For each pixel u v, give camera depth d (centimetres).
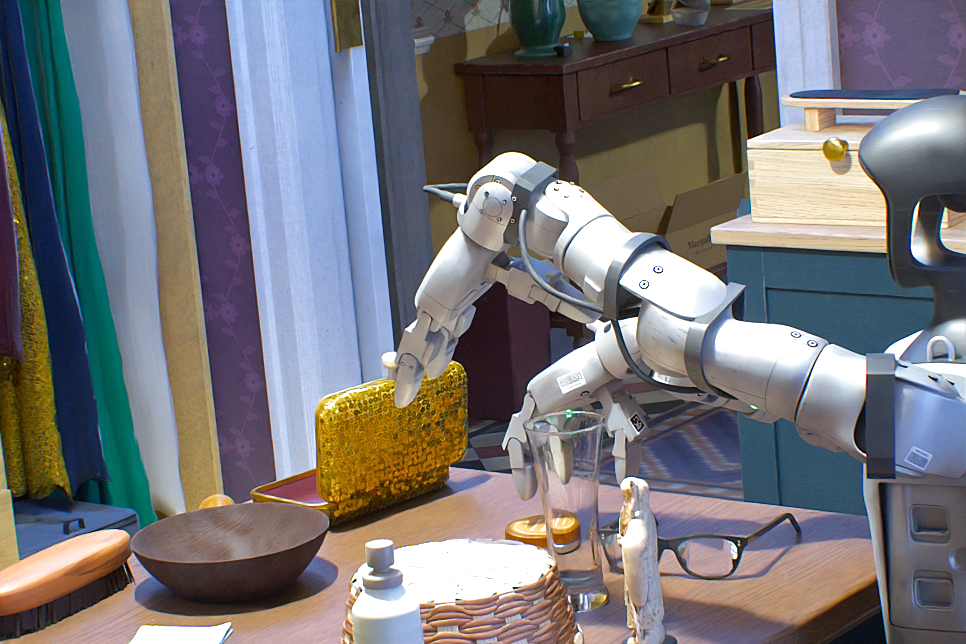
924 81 424.3
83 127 510.6
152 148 519.7
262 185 508.4
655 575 220.4
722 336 212.3
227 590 244.9
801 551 247.5
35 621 244.1
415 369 230.6
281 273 509.8
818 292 391.6
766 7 722.3
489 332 655.7
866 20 427.9
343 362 517.7
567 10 704.8
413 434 269.0
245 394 525.3
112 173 516.6
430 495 275.3
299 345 511.7
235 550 257.8
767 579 240.7
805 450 398.9
